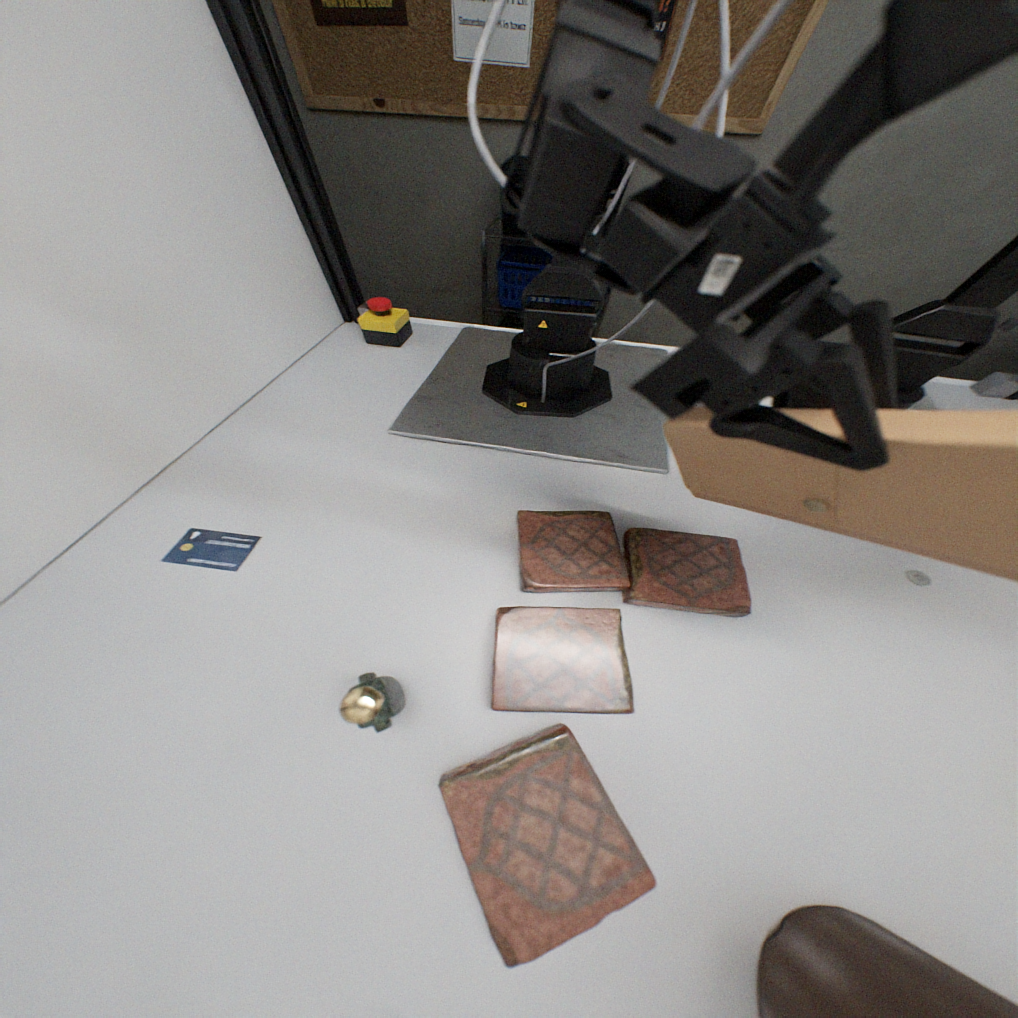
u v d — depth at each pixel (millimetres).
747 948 219
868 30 915
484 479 454
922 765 279
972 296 357
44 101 285
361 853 241
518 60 1063
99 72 308
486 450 487
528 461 476
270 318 540
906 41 80
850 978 180
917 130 1046
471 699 300
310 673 309
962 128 1027
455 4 994
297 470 456
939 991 164
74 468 366
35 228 298
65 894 226
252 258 487
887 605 361
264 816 251
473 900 229
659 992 208
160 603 344
